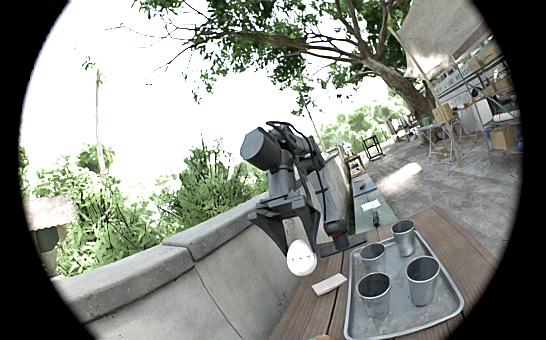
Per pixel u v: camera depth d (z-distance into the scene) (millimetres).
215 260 332
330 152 4881
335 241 527
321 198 532
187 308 210
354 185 2503
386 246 390
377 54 4250
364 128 17063
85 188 906
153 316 147
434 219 340
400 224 351
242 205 677
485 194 613
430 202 1304
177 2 2227
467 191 892
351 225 2019
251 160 258
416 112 3725
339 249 513
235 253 392
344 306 254
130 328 97
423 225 358
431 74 2592
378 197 1506
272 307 383
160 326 143
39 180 2188
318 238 924
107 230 651
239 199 3077
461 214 749
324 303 293
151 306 158
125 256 745
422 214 413
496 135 614
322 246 615
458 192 1016
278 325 262
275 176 288
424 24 1195
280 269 510
